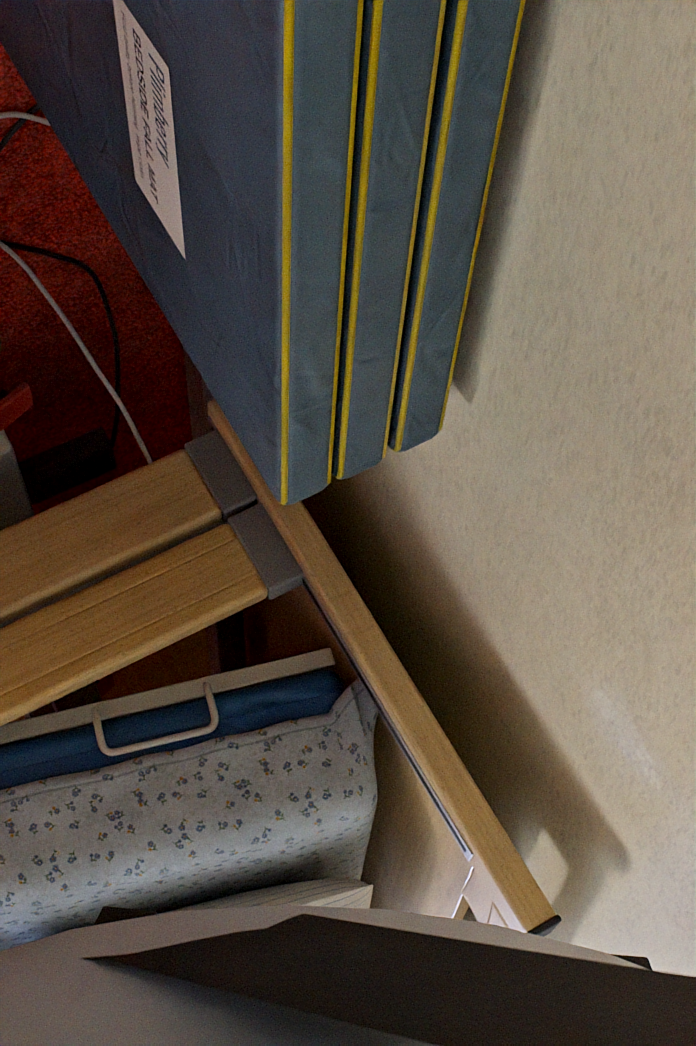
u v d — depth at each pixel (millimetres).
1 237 1646
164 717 1473
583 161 857
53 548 1491
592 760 1291
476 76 805
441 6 741
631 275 865
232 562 1494
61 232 1694
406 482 1432
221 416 1556
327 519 1777
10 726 1471
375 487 1535
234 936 69
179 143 951
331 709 1478
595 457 1019
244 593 1478
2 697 1410
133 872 1407
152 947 68
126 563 1504
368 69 757
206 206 958
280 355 958
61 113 1256
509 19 778
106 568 1491
